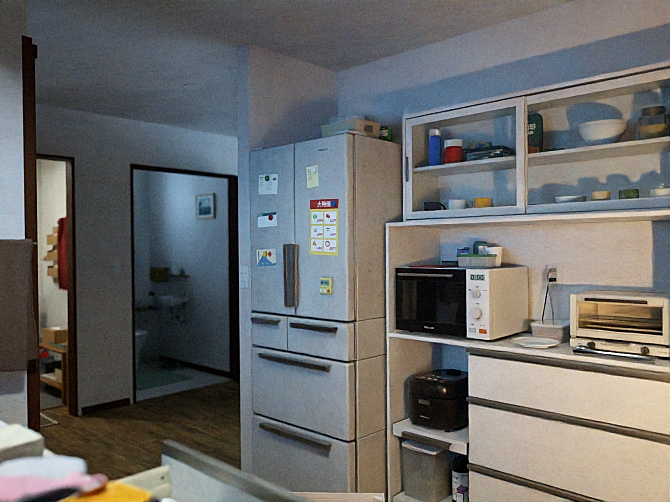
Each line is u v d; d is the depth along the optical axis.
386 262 2.632
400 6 2.529
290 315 2.812
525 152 2.324
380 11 2.581
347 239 2.477
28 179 2.069
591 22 2.434
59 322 5.500
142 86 3.736
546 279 2.564
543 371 2.107
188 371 5.928
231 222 5.500
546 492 2.113
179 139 5.028
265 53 3.036
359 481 2.538
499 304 2.370
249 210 2.964
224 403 4.690
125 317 4.657
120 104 4.194
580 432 2.017
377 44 3.000
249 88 2.955
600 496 1.973
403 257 2.710
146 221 6.631
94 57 3.165
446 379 2.575
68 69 3.371
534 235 2.600
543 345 2.162
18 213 2.045
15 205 2.038
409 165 2.707
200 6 2.511
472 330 2.356
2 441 1.177
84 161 4.406
